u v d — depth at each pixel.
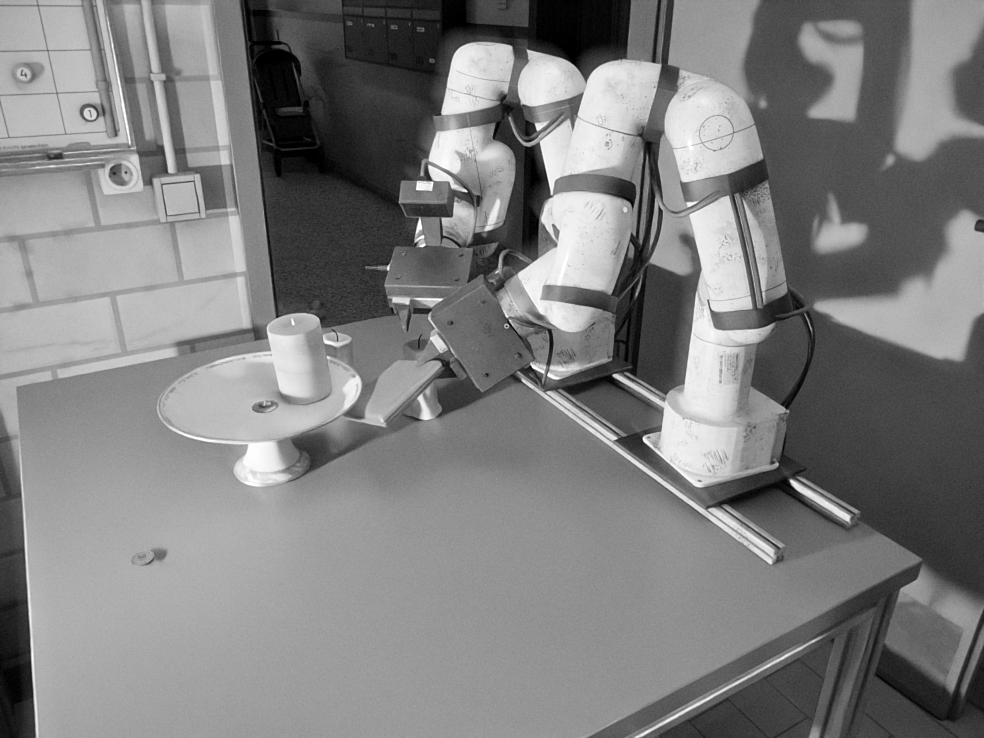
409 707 0.691
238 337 1.620
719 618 0.796
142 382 1.263
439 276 1.064
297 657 0.742
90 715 0.680
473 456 1.071
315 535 0.910
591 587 0.836
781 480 1.010
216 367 1.068
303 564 0.864
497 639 0.766
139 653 0.744
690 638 0.771
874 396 1.612
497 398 1.228
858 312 1.599
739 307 0.808
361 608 0.803
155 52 1.334
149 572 0.848
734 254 0.782
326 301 3.899
